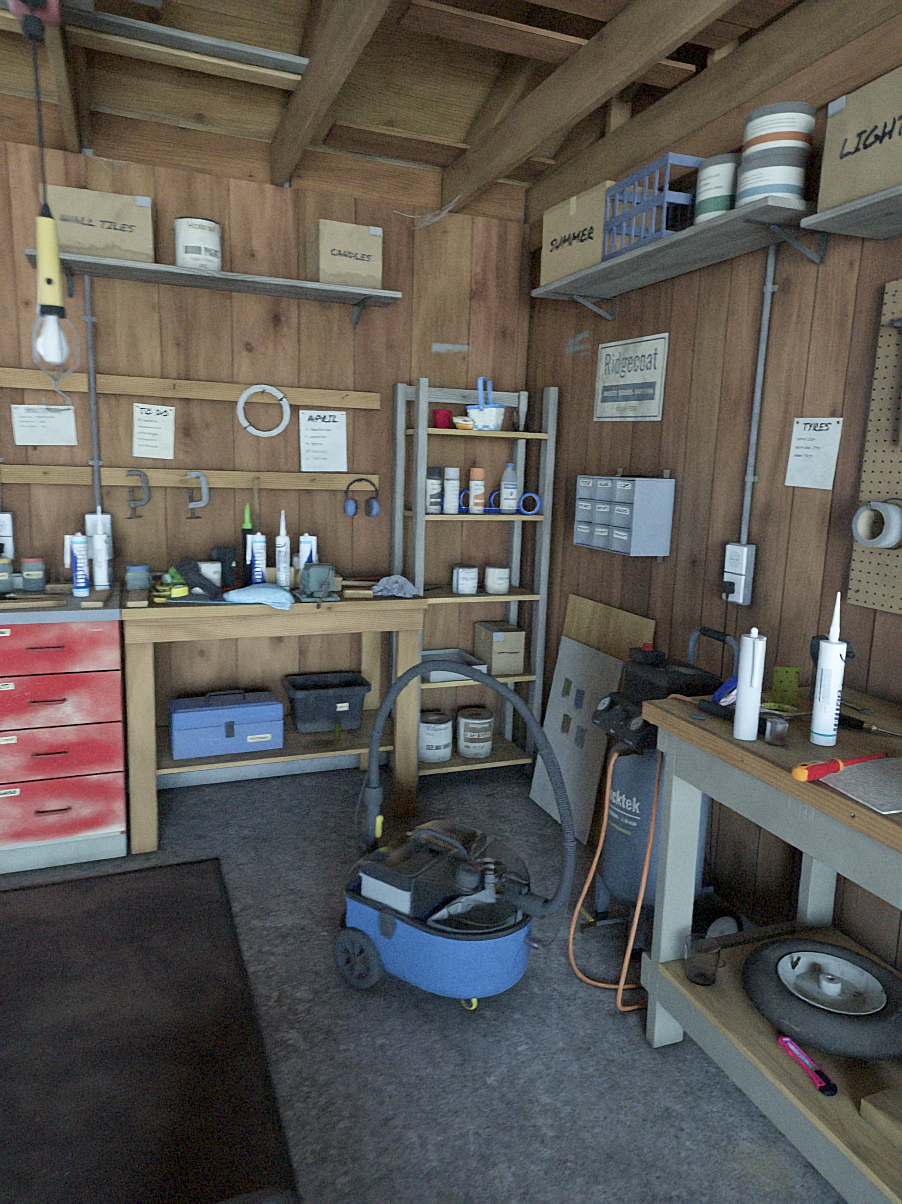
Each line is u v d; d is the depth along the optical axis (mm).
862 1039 1749
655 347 2963
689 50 2911
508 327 3849
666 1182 1739
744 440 2555
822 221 1935
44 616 2740
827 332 2249
